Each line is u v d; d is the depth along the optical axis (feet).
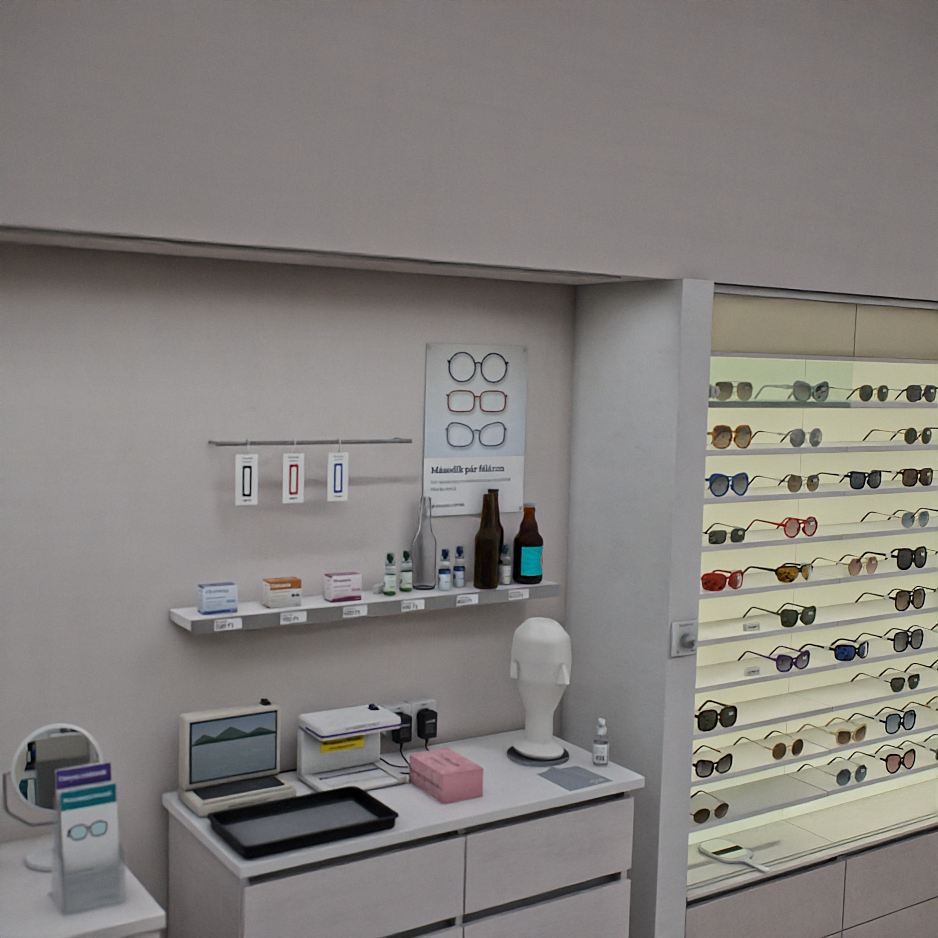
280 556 8.886
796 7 9.615
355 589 8.902
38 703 8.008
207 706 8.675
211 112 7.049
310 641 9.088
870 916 11.069
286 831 7.830
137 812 8.457
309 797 8.257
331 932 7.759
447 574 9.367
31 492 7.858
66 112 6.599
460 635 9.844
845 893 10.835
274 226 7.331
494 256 8.237
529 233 8.381
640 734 9.630
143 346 8.179
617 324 9.729
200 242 7.244
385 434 9.283
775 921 10.339
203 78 7.004
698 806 10.485
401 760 9.323
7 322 7.680
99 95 6.688
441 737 9.832
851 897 10.888
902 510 11.700
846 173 10.117
